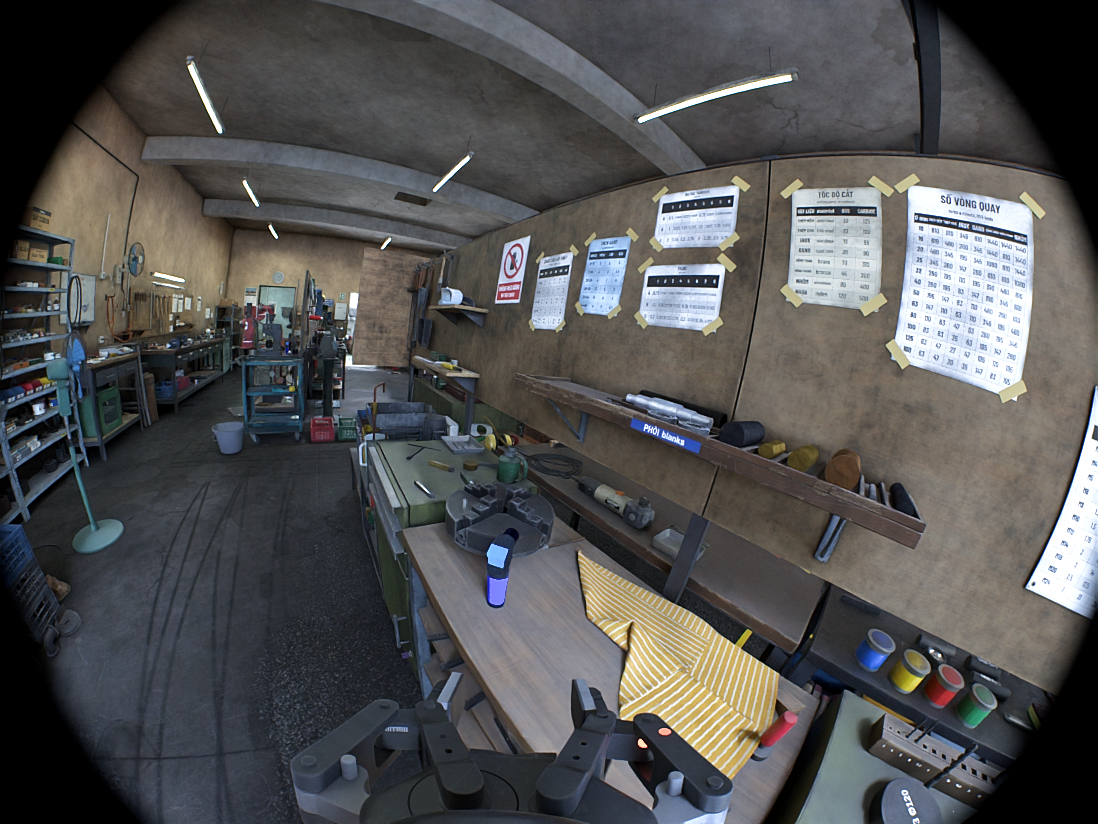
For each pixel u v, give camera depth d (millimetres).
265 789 422
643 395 681
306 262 6539
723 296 561
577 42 1346
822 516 432
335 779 56
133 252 1590
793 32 785
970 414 246
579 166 3170
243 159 2143
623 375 772
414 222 5761
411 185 3535
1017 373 181
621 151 2703
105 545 805
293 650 952
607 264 789
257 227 5299
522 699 400
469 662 463
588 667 475
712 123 1909
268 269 5986
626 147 2610
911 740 188
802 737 313
